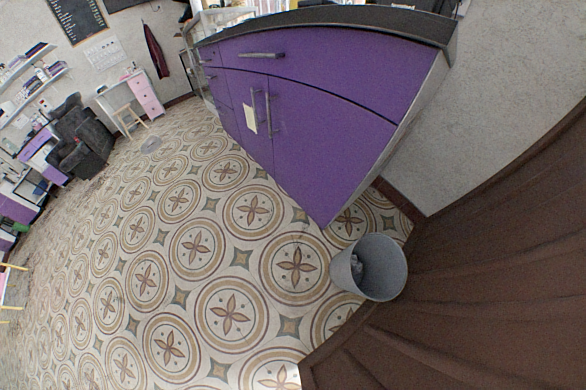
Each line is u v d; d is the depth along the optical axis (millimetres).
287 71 289
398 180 668
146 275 603
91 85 945
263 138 629
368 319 389
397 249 391
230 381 351
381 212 746
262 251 679
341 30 143
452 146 351
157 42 1163
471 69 165
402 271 354
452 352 93
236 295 569
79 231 749
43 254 578
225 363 398
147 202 879
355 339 341
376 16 88
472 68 161
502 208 164
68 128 817
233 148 1122
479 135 242
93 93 1027
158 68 1439
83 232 744
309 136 379
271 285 590
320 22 142
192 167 1036
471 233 244
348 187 361
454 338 109
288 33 211
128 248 686
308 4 170
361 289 484
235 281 604
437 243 383
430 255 376
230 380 354
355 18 107
